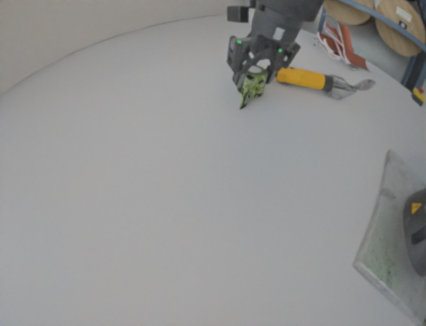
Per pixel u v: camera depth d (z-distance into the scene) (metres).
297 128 0.310
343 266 0.160
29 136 0.301
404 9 0.402
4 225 0.177
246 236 0.196
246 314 0.141
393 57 0.995
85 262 0.169
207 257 0.182
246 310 0.144
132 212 0.213
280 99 0.366
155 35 0.671
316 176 0.245
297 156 0.269
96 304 0.140
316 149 0.278
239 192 0.232
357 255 0.161
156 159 0.265
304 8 0.169
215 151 0.274
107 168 0.254
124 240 0.191
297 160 0.264
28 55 0.488
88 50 0.619
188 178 0.245
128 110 0.338
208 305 0.149
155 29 0.745
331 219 0.202
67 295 0.140
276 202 0.222
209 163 0.261
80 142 0.287
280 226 0.202
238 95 0.369
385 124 0.338
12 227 0.179
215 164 0.260
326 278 0.155
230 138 0.291
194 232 0.200
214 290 0.159
